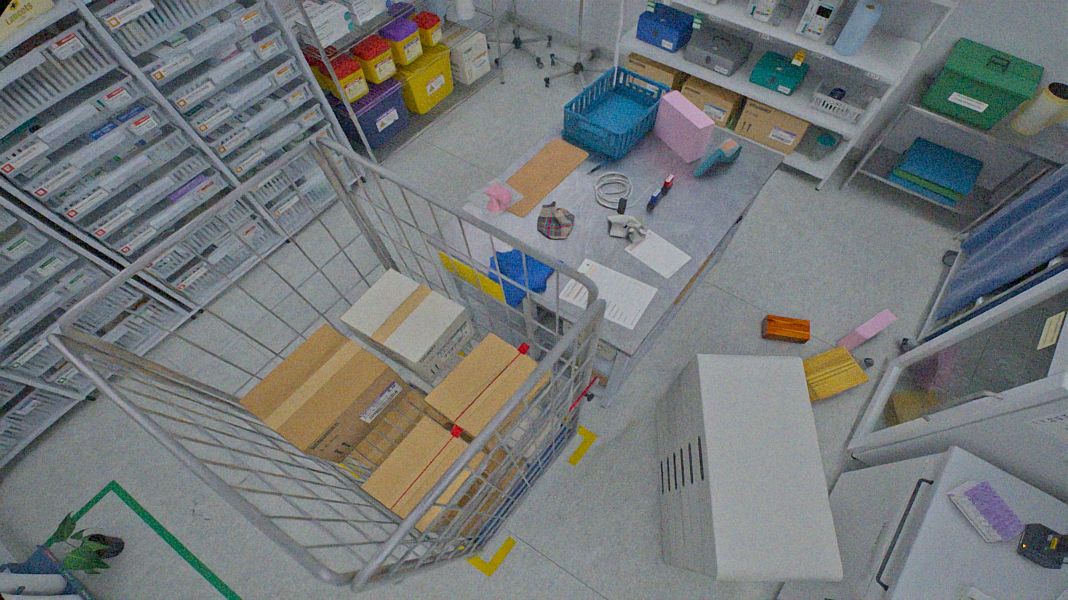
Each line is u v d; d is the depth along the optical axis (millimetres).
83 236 2104
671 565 2112
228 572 2254
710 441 1696
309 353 1461
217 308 2906
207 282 2862
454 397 1491
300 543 2316
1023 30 2385
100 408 2616
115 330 2482
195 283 2812
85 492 2412
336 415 1374
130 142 2222
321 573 751
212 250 2900
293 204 3061
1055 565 1433
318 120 2879
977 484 1541
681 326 2860
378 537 2331
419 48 3064
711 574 1567
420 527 1338
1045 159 2480
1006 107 2417
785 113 3076
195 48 2019
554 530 2350
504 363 1542
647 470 2483
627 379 2709
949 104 2561
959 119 2598
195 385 1333
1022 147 2507
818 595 1852
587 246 1988
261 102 2522
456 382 1514
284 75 2431
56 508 2374
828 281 3005
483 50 3518
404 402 2200
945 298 2726
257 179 1126
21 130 1912
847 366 2628
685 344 2807
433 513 1356
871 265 3061
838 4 2498
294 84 2674
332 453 1471
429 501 820
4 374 2145
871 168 3146
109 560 2269
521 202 2088
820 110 2968
